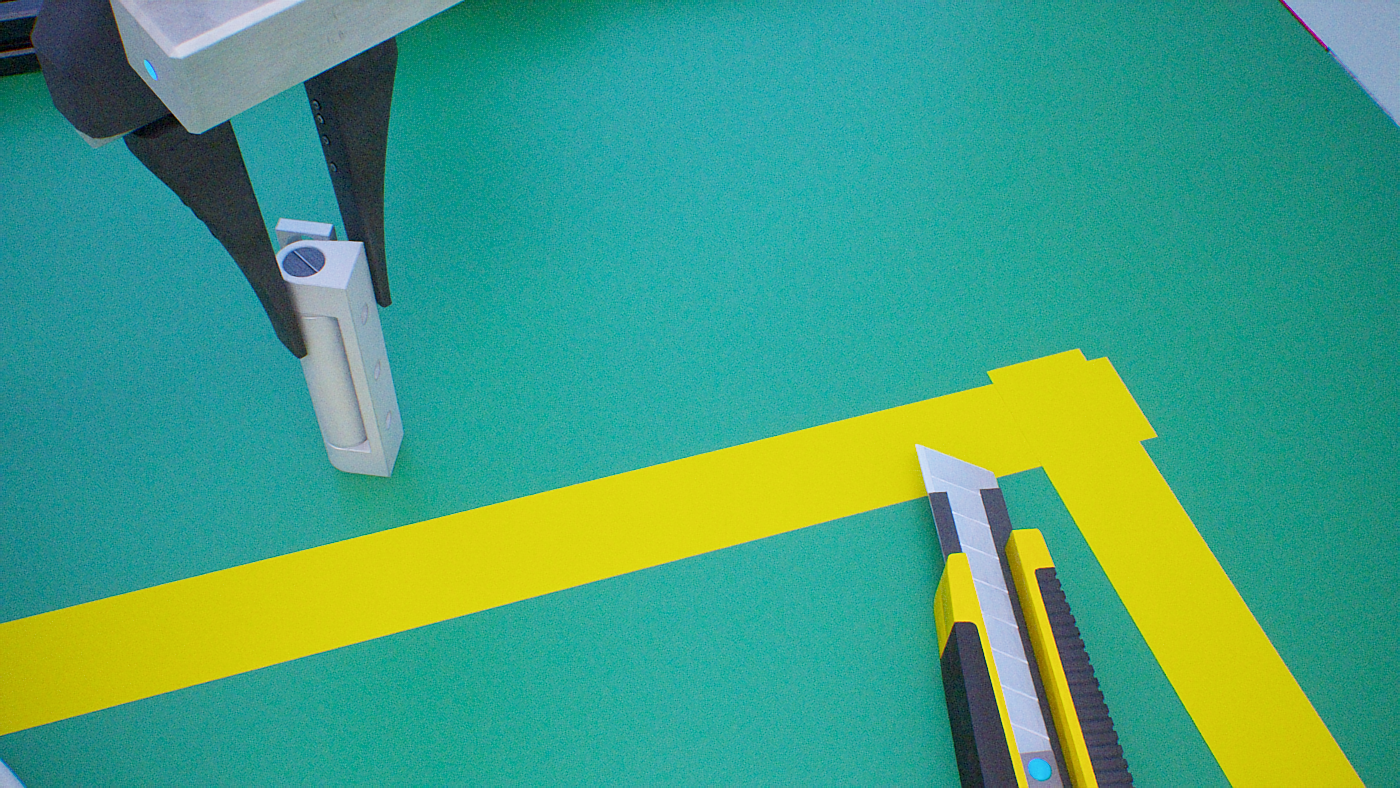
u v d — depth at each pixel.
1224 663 0.465
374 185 0.415
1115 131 0.627
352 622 0.462
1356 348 0.553
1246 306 0.565
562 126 0.615
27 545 0.475
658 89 0.633
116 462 0.497
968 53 0.657
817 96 0.634
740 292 0.559
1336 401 0.536
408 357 0.532
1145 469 0.513
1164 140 0.624
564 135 0.611
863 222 0.586
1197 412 0.530
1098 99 0.640
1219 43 0.668
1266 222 0.595
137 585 0.468
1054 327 0.554
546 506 0.493
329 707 0.443
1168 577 0.485
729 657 0.460
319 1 0.280
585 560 0.480
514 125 0.614
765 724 0.446
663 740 0.441
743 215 0.586
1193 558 0.490
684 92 0.632
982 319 0.555
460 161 0.599
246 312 0.542
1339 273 0.578
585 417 0.518
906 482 0.505
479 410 0.518
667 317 0.549
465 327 0.542
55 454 0.498
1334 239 0.590
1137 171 0.611
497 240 0.571
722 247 0.574
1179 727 0.451
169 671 0.449
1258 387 0.539
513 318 0.546
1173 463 0.515
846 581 0.479
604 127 0.616
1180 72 0.654
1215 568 0.488
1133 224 0.591
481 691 0.449
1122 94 0.643
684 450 0.510
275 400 0.517
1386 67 0.636
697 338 0.543
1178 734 0.449
